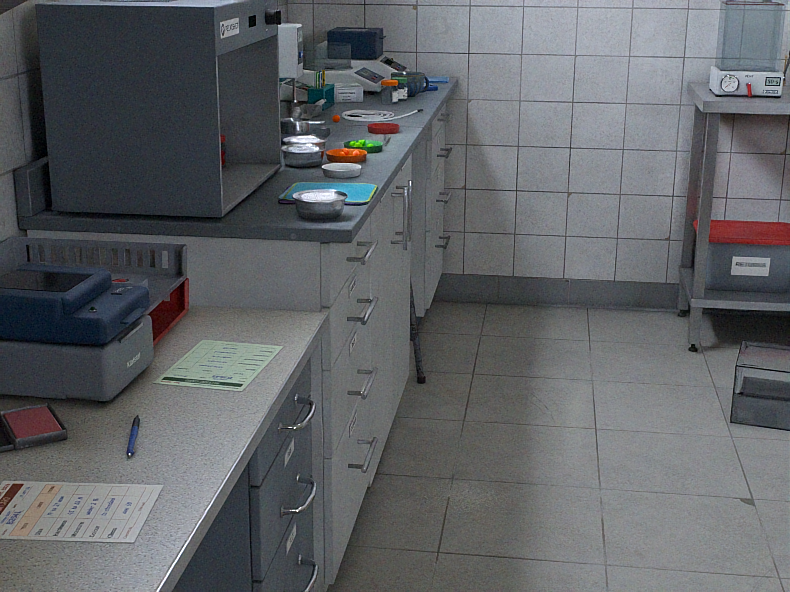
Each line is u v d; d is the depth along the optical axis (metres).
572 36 4.345
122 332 1.784
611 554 2.809
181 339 2.033
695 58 4.309
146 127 2.192
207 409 1.737
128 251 2.264
